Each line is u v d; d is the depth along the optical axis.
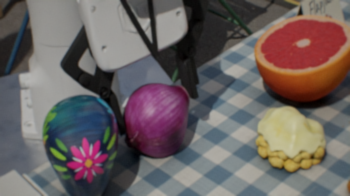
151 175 0.726
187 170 0.729
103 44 0.696
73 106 0.675
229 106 0.821
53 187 0.720
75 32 1.075
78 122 0.661
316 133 0.722
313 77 0.766
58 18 1.061
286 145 0.711
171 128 0.728
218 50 2.608
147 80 1.287
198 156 0.747
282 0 2.890
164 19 0.712
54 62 1.093
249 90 0.847
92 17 0.686
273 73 0.783
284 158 0.714
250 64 0.896
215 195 0.695
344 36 0.800
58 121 0.666
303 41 0.810
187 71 0.750
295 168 0.712
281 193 0.691
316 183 0.701
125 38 0.701
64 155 0.653
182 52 0.750
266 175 0.715
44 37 1.082
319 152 0.716
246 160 0.737
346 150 0.741
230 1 2.939
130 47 0.705
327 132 0.769
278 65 0.786
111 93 0.732
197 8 0.746
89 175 0.658
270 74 0.788
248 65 0.895
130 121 0.735
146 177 0.724
